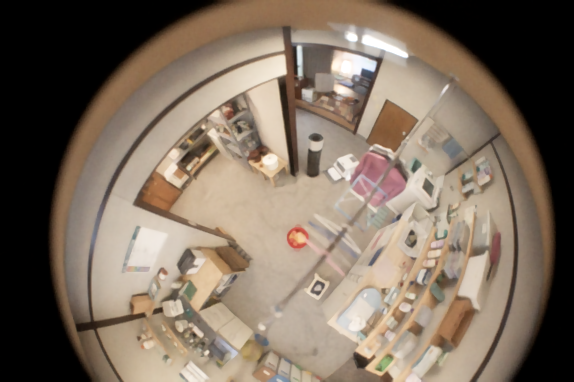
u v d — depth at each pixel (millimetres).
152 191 1904
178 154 1984
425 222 1843
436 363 451
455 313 495
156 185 1926
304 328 2301
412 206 1866
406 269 1614
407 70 702
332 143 2906
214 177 2806
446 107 786
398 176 906
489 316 272
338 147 2885
